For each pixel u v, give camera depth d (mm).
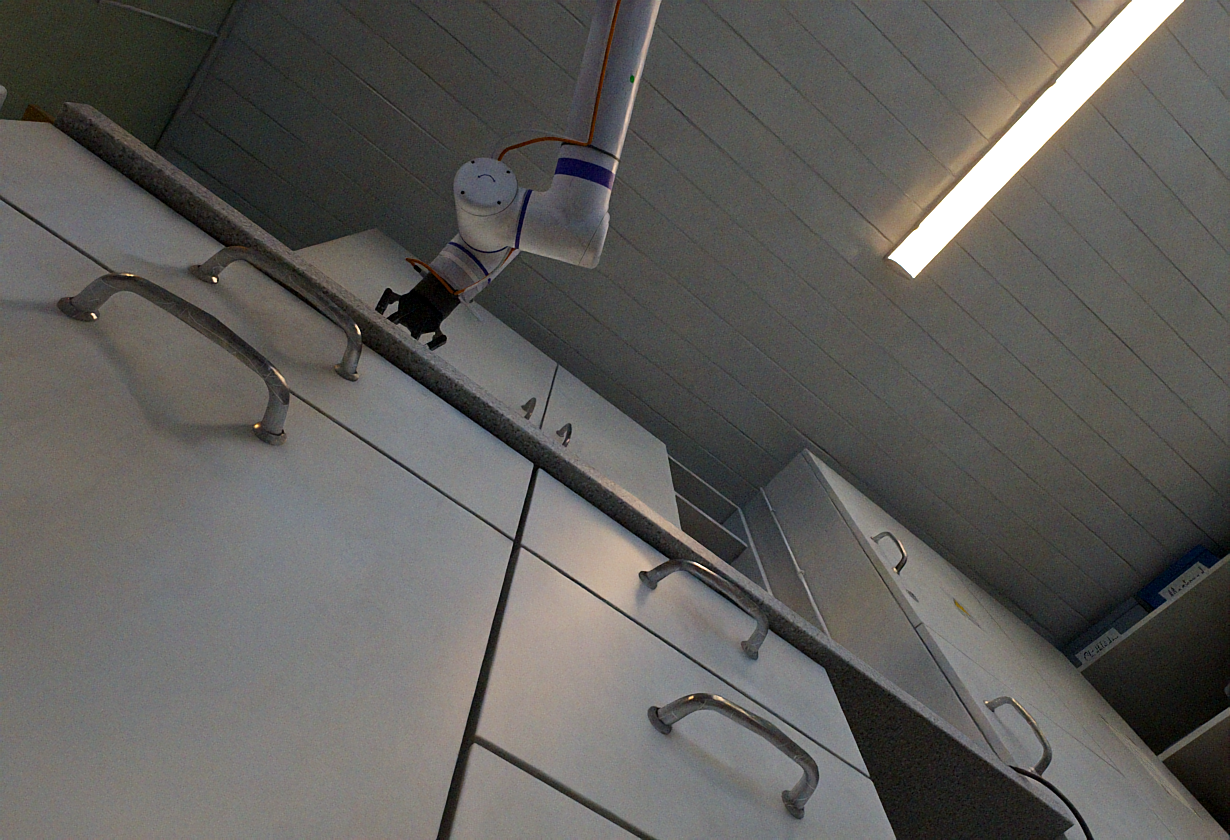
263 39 1800
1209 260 2008
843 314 2067
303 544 379
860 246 1993
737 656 631
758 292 2041
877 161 1910
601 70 1059
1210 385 2146
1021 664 1589
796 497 1867
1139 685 2296
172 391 404
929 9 1777
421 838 292
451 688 369
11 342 353
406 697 344
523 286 2035
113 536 306
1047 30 1794
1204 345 2100
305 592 353
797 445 2220
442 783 320
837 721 666
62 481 310
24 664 244
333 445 469
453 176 1923
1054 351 2107
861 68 1826
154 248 512
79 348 381
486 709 374
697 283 2032
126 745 245
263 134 1884
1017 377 2137
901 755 807
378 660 351
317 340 568
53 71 1390
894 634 1280
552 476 676
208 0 1656
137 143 583
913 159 1908
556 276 2024
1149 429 2200
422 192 1939
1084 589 2418
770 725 472
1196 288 2039
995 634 1673
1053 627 2478
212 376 440
